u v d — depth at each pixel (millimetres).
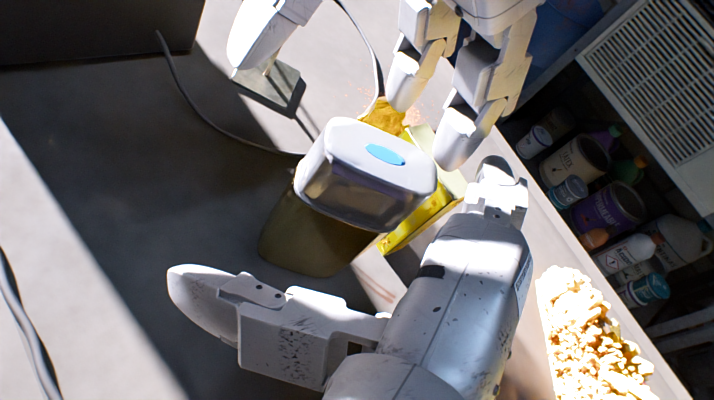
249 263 335
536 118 2090
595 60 1387
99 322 275
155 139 349
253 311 176
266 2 190
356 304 358
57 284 275
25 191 292
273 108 416
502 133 1913
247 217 352
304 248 312
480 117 250
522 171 538
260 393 296
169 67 359
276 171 384
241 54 200
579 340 406
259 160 382
